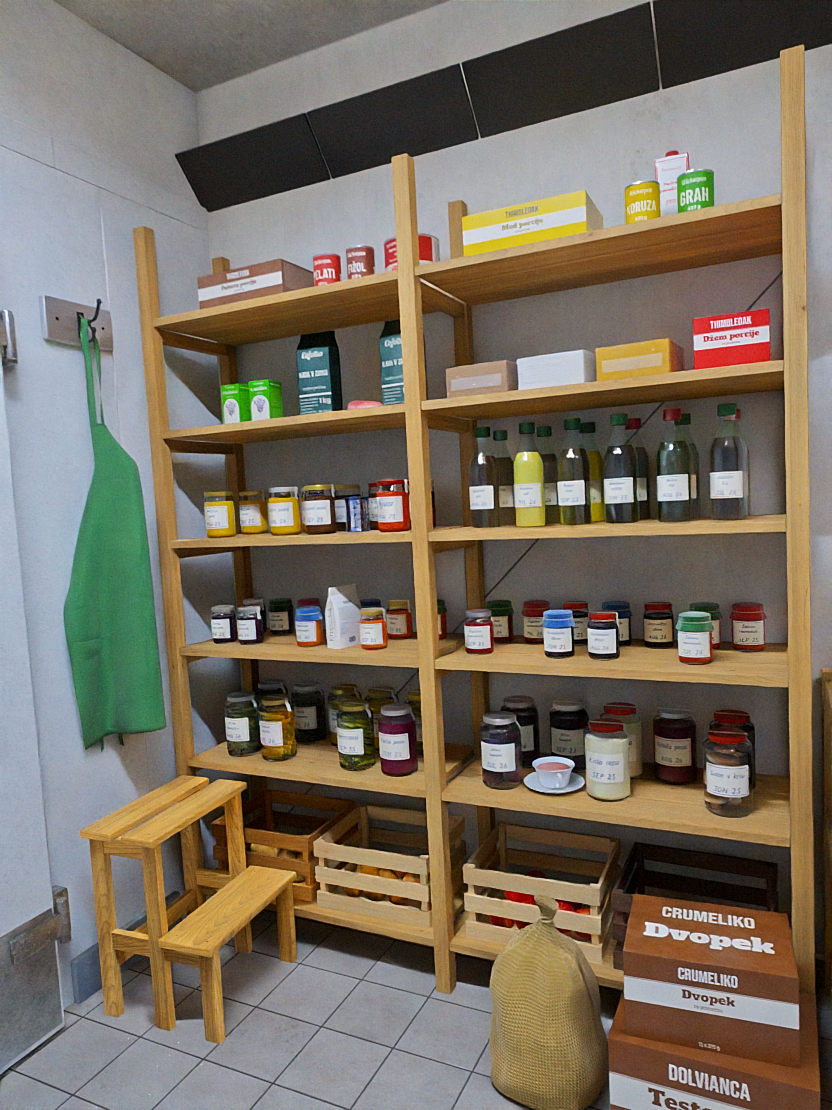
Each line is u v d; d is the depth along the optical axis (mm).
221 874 2241
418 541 1912
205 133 2534
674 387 1702
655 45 1920
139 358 2286
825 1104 1588
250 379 2551
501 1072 1632
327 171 2336
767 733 1961
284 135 2289
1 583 1794
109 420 2183
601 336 2045
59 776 2020
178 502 2425
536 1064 1584
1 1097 1729
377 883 2117
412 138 2188
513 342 2151
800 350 1509
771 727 1955
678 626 1753
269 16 2161
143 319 2229
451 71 2030
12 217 1917
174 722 2329
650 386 1663
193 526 2484
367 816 2437
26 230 1952
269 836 2274
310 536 2058
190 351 2481
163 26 2180
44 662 1984
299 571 2540
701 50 1839
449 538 1881
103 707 2119
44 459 1991
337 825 2300
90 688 2063
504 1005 1619
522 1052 1597
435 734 1944
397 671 2415
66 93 2077
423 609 1925
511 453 2184
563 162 2044
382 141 2219
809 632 1550
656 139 1939
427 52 2178
